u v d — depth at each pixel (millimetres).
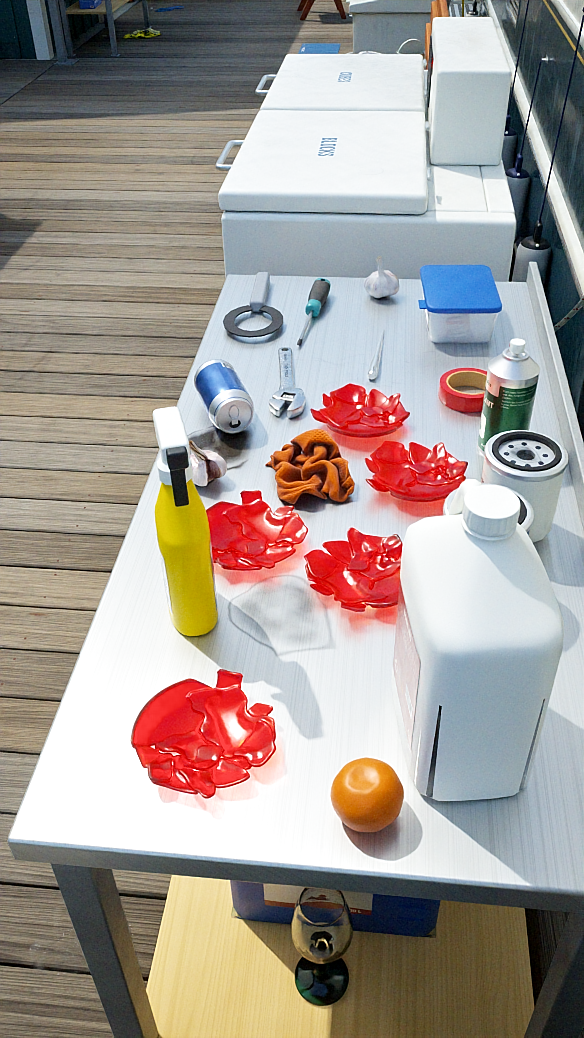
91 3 6989
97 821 790
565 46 3606
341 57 2675
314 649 944
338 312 1561
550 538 1077
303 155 1948
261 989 1210
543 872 744
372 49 5520
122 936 961
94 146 5259
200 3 8900
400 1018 1178
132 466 2717
